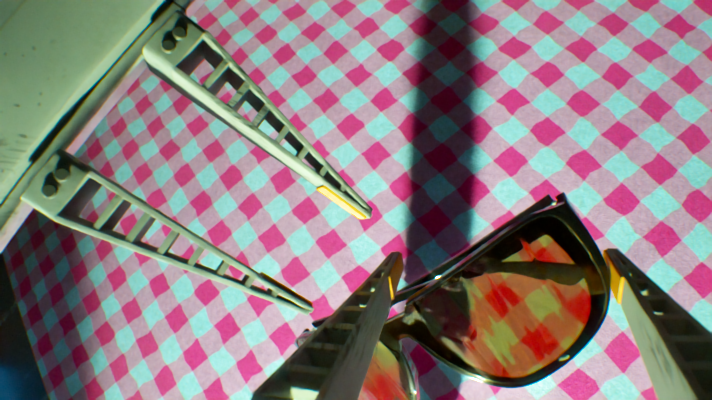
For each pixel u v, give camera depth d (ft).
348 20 1.417
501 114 1.183
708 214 0.969
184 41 0.414
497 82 1.213
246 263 1.262
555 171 1.100
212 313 1.246
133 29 0.394
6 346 1.447
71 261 1.452
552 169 1.104
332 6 1.453
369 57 1.351
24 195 0.355
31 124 0.350
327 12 1.451
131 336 1.299
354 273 1.167
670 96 1.070
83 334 1.351
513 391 0.983
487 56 1.244
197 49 0.439
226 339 1.211
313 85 1.377
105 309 1.354
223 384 1.176
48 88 0.356
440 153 1.198
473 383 1.012
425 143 1.218
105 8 0.376
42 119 0.355
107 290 1.372
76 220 0.386
